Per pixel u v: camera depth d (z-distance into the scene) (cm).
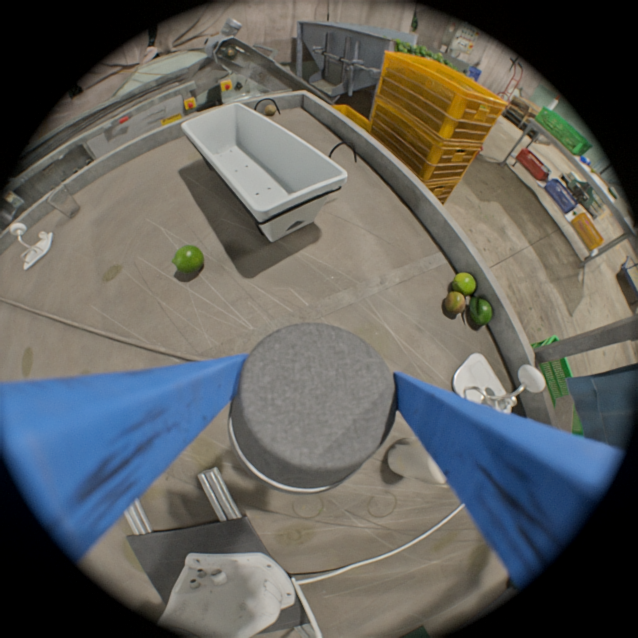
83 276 45.0
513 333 38.4
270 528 31.7
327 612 25.0
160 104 88.7
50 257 47.0
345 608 25.4
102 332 39.0
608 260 166.4
